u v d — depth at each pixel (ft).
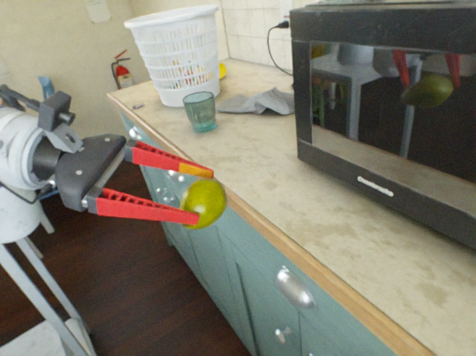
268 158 2.269
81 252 6.208
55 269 5.916
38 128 1.267
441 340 1.072
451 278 1.261
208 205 1.275
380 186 1.593
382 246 1.448
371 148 1.576
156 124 3.155
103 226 6.806
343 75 1.538
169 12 3.676
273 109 2.868
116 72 8.456
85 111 8.717
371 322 1.213
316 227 1.614
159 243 6.094
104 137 1.407
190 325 4.544
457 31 1.039
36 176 1.294
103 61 8.477
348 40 1.403
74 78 8.269
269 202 1.842
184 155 2.502
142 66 9.060
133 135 4.008
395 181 1.506
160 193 3.952
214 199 1.293
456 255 1.348
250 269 2.433
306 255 1.470
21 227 1.687
